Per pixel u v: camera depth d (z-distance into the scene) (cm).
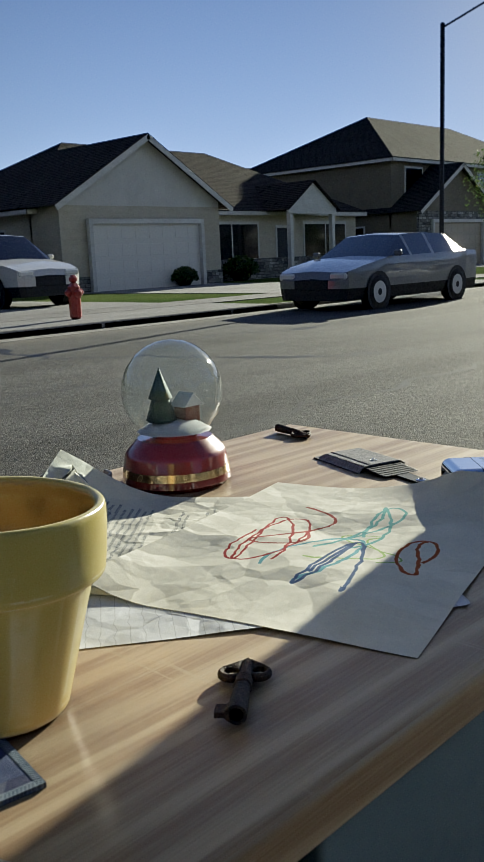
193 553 58.8
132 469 76.0
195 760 35.0
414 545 58.4
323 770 34.0
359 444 90.9
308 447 90.5
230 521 65.6
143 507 70.4
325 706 38.7
